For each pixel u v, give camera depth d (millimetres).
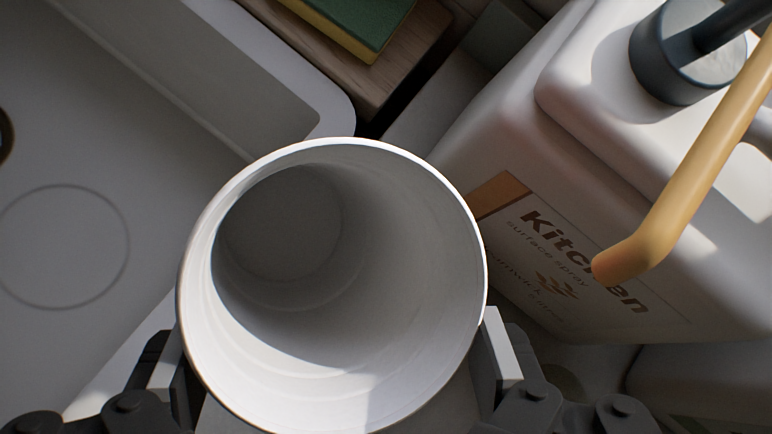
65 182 675
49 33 698
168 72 665
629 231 329
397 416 182
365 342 215
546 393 154
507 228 409
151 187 696
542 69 326
